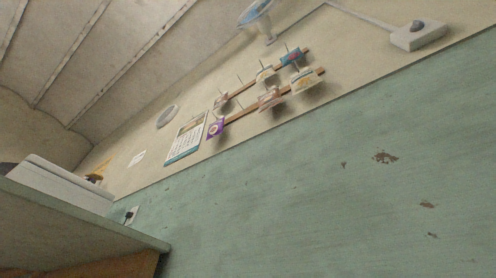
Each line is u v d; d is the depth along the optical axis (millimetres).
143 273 572
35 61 2873
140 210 991
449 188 339
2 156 2888
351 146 504
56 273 969
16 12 2330
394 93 527
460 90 430
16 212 451
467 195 320
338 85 685
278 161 626
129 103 3344
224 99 1104
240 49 1851
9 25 2473
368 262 342
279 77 997
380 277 321
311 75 714
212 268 523
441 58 508
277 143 684
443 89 454
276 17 1797
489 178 318
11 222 504
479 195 312
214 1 2223
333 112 617
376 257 340
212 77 1820
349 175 459
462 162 351
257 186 613
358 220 391
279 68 1052
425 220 332
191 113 1508
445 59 499
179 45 2610
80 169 3231
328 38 945
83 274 798
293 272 402
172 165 1106
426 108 450
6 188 380
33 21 2451
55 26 2512
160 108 2394
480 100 395
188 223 701
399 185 386
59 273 948
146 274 579
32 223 502
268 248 466
